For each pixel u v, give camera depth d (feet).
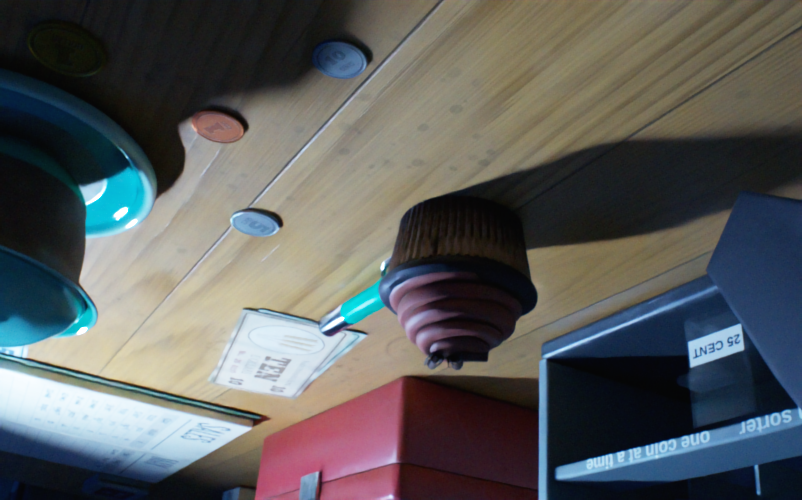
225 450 2.539
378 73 0.841
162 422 2.119
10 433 2.490
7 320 0.868
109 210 1.106
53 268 0.845
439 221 1.029
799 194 0.974
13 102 0.890
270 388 1.856
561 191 1.017
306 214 1.122
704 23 0.732
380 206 1.087
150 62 0.850
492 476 1.710
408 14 0.759
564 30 0.760
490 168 0.983
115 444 2.462
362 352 1.605
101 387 1.930
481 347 1.010
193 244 1.234
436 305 0.985
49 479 3.504
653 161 0.940
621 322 1.304
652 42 0.763
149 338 1.641
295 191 1.069
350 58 0.816
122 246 1.262
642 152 0.926
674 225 1.068
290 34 0.797
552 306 1.334
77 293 0.913
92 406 2.042
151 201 1.045
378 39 0.794
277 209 1.116
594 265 1.191
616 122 0.881
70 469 3.189
